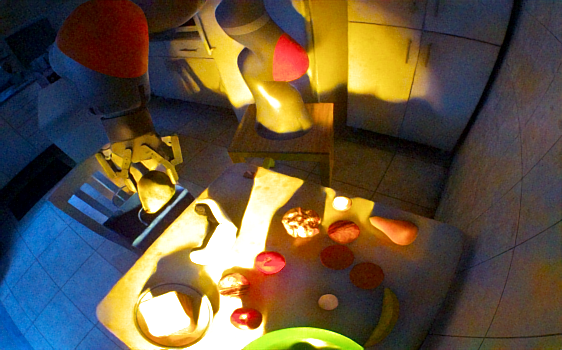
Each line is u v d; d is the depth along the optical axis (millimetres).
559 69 360
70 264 1364
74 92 1153
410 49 1094
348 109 1647
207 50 1259
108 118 346
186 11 384
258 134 1103
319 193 727
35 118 1922
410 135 1570
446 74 1107
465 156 1181
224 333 491
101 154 384
